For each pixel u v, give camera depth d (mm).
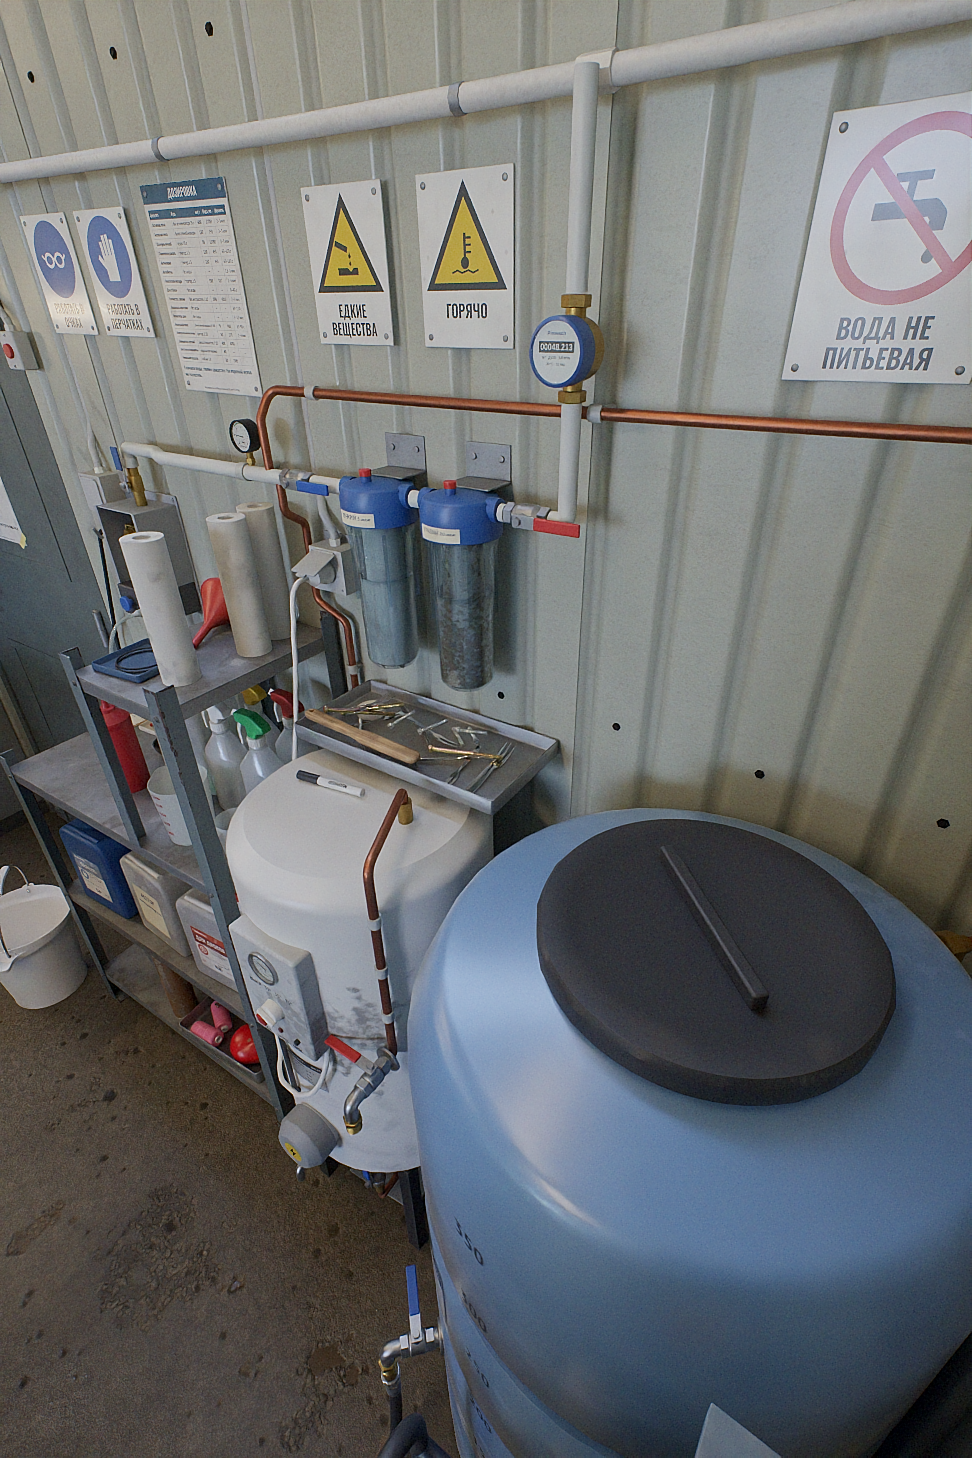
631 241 819
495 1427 900
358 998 1115
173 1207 1677
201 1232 1632
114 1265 1583
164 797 1622
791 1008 669
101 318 1386
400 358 1067
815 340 759
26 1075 1969
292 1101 1771
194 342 1271
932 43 627
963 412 722
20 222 1397
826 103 678
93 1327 1492
